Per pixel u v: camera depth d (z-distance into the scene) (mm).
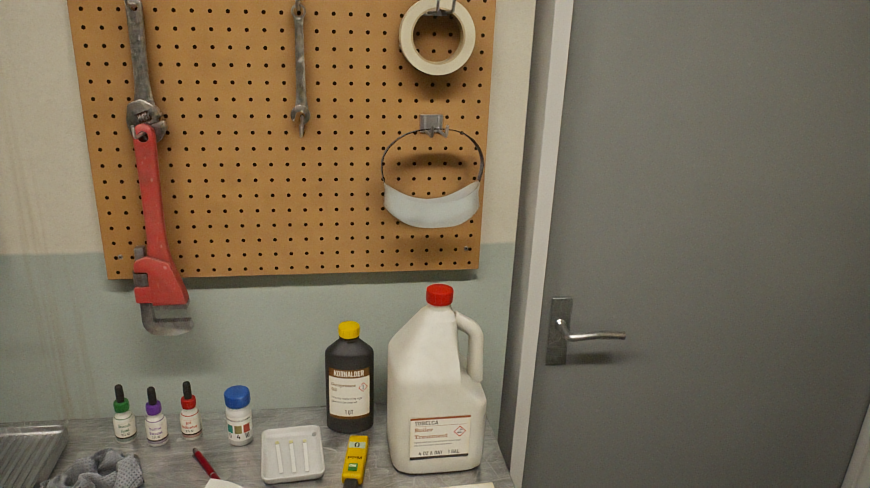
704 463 1535
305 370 1219
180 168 1027
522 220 1239
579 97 1164
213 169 1035
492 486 1050
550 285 1295
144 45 937
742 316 1395
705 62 1176
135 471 982
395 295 1191
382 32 999
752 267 1353
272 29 973
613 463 1490
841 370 1497
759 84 1208
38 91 976
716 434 1507
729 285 1361
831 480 1627
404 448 1059
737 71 1192
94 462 1026
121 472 973
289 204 1075
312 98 1019
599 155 1211
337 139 1048
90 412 1183
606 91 1168
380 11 988
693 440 1503
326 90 1018
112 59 954
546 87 1088
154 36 952
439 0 906
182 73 976
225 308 1150
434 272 1186
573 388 1395
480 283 1209
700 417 1481
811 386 1500
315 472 1070
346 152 1058
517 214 1170
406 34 970
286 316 1173
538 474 1468
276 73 997
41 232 1053
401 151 1071
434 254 1147
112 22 936
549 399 1396
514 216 1170
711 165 1253
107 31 939
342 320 1193
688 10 1137
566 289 1304
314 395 1241
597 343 1362
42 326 1110
